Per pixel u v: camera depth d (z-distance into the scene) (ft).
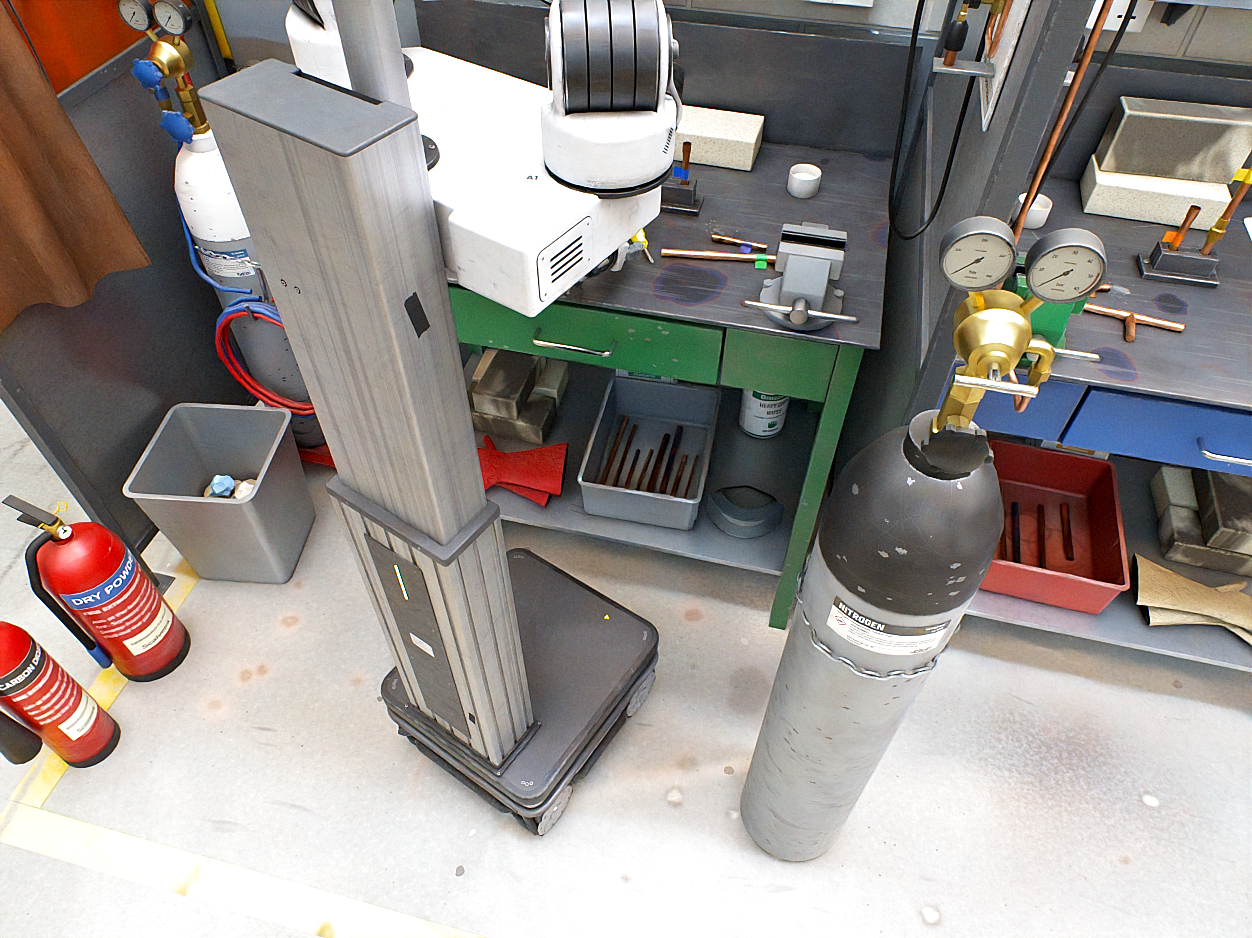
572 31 2.373
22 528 7.353
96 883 5.462
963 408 2.842
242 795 5.838
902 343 4.505
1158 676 6.457
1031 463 6.616
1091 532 6.432
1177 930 5.303
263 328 6.576
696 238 5.096
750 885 5.468
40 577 5.394
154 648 6.200
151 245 6.226
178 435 6.700
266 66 2.586
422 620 4.153
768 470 6.880
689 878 5.494
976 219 2.427
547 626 5.790
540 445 7.055
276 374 6.925
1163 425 4.435
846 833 5.684
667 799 5.830
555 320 4.932
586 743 5.345
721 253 4.919
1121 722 6.211
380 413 3.105
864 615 3.387
